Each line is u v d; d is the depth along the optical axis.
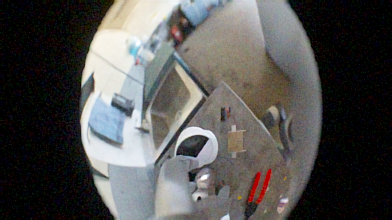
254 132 0.195
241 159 0.197
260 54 0.980
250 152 0.187
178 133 0.395
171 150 0.353
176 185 0.055
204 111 0.306
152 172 0.387
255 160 0.172
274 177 0.116
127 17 0.847
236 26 1.410
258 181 0.138
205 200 0.065
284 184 0.080
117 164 0.203
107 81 0.329
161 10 1.611
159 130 0.606
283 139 0.210
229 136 0.209
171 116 0.739
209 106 0.300
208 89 1.402
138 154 0.390
